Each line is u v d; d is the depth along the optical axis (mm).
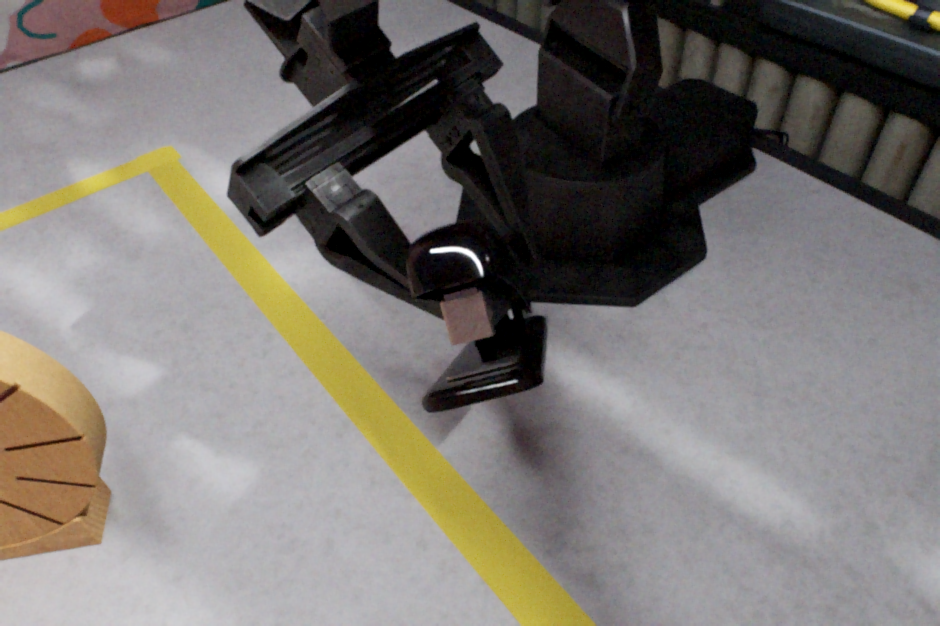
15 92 800
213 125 728
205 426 457
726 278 539
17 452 332
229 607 372
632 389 467
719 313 513
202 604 374
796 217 589
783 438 436
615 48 456
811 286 530
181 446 447
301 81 334
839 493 407
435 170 655
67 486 358
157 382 485
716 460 426
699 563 381
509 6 1777
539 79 531
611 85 472
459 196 625
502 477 423
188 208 626
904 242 562
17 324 530
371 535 400
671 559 383
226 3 961
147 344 510
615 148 495
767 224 584
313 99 336
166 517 411
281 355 499
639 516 402
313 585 380
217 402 471
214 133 716
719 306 518
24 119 754
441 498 415
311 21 298
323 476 428
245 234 597
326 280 553
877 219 584
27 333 523
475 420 454
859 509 400
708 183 611
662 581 375
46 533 385
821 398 456
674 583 374
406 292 335
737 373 473
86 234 605
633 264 540
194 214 620
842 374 470
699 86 642
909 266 542
